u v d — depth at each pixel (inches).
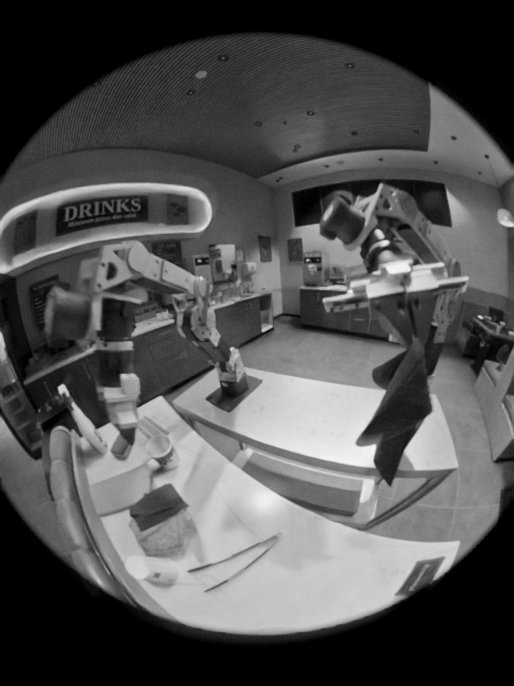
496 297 51.53
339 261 134.25
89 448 14.62
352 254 125.18
